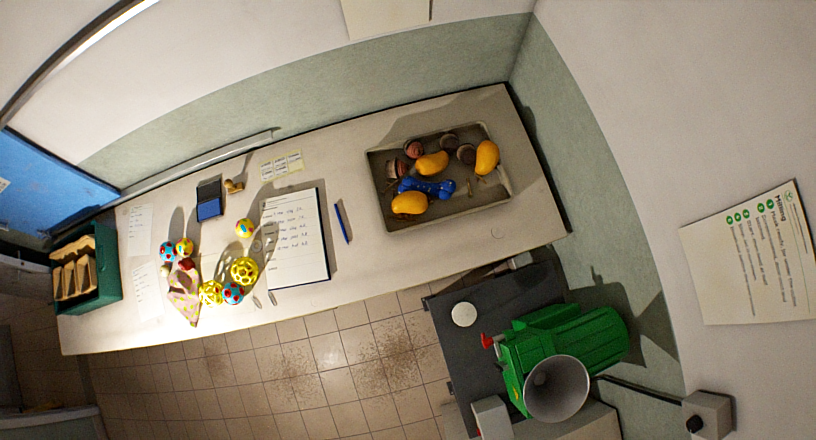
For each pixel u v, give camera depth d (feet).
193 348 5.669
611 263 2.813
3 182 1.675
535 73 3.252
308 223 3.376
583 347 2.466
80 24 1.256
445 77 3.577
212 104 2.731
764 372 1.115
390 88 3.493
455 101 3.840
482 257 3.343
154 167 3.191
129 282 3.187
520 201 3.506
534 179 3.576
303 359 5.719
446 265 3.320
